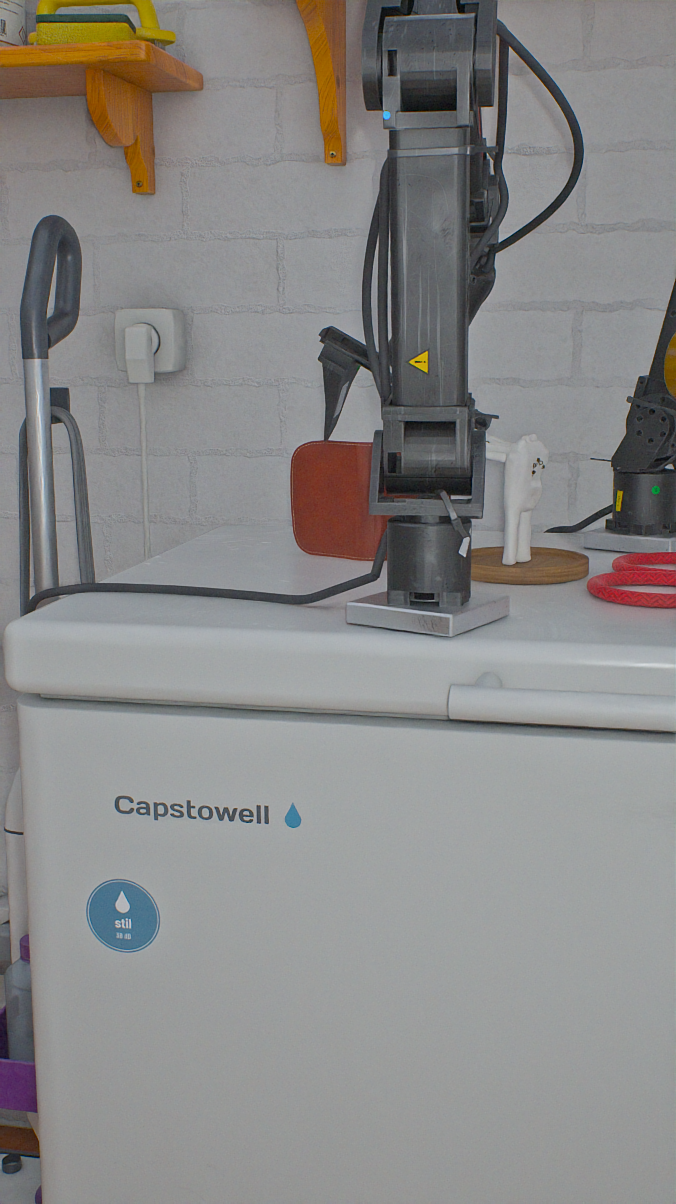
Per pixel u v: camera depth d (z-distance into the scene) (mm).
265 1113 1035
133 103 1487
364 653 944
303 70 1502
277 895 998
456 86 882
